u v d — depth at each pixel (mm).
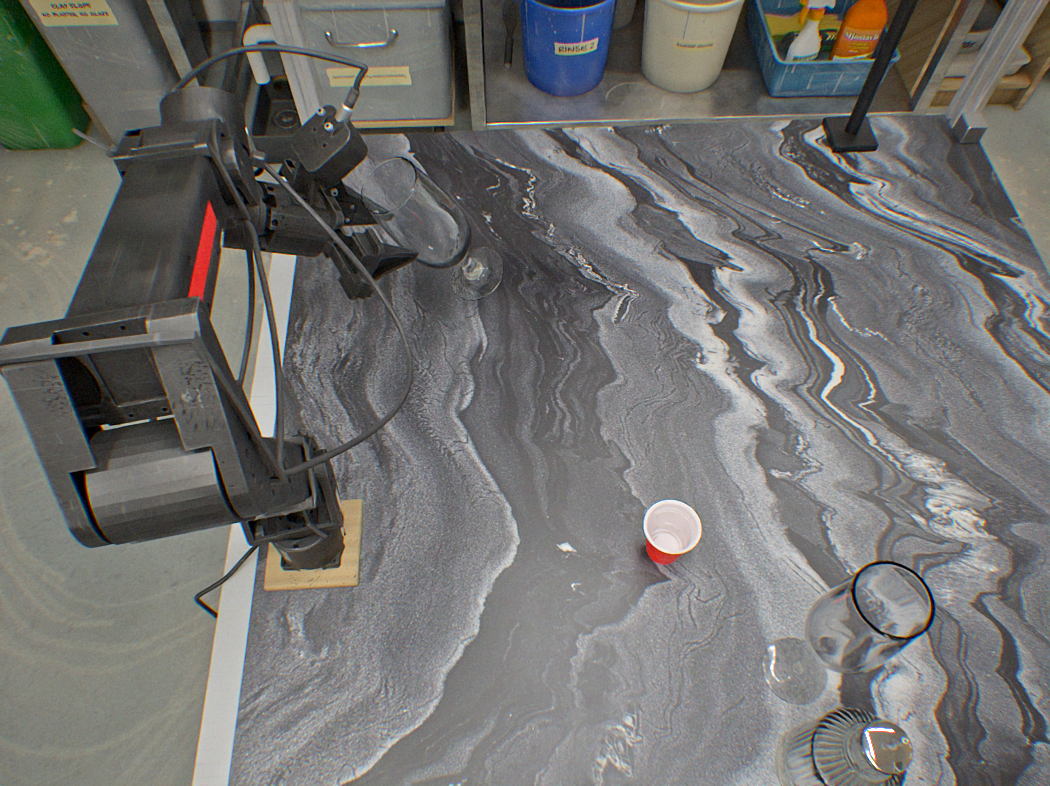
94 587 1468
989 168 1017
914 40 2093
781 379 844
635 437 806
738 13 1849
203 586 1470
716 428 812
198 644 1414
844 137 1029
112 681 1380
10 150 2086
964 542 748
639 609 713
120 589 1466
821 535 751
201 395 355
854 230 959
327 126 599
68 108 2026
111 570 1485
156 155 488
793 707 669
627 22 2137
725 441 804
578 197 985
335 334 872
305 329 875
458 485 776
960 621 709
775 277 919
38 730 1337
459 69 2276
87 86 1919
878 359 859
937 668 687
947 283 916
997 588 725
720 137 1045
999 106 2204
